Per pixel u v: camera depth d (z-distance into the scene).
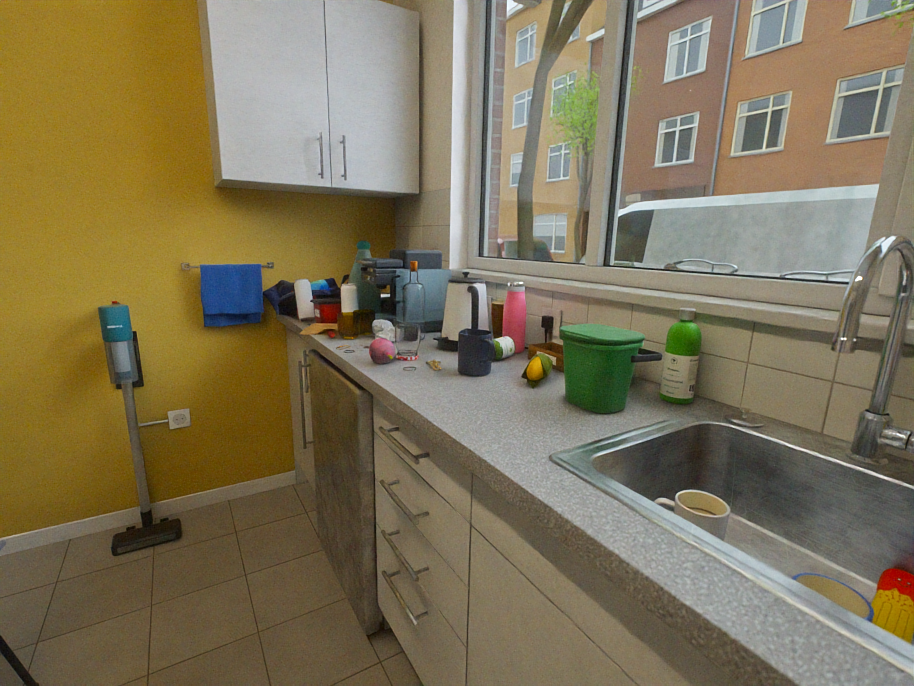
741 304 0.970
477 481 0.838
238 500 2.231
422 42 1.976
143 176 1.815
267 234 2.090
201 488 2.167
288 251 2.151
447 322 1.459
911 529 0.677
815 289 0.925
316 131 1.801
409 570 1.053
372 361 1.307
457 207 1.933
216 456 2.172
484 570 0.849
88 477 1.926
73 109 1.671
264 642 1.455
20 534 1.841
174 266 1.930
